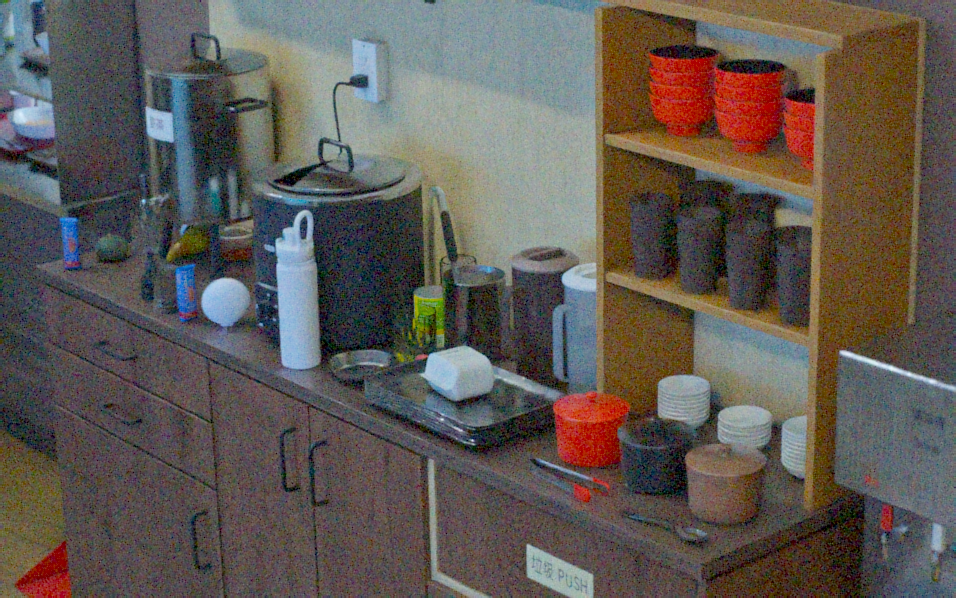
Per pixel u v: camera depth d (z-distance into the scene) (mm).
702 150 3531
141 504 4638
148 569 4681
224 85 4526
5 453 6091
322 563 4128
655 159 3739
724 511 3409
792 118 3374
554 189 4116
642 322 3811
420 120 4387
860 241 3379
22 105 5916
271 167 4314
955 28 3324
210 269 4714
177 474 4485
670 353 3877
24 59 5471
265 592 4317
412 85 4382
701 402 3764
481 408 3820
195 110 4533
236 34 4833
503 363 4128
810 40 3292
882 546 3297
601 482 3538
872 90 3315
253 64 4581
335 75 4577
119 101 5214
